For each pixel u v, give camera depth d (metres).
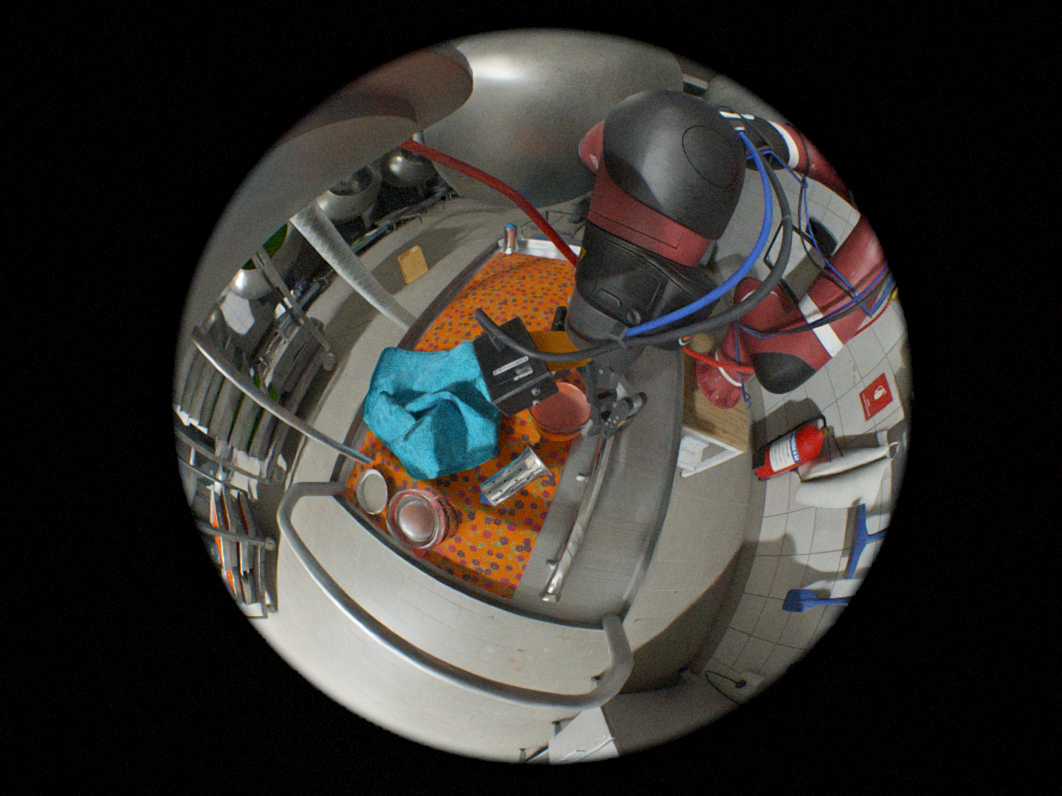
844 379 0.259
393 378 0.348
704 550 0.671
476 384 0.326
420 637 0.456
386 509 0.256
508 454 0.305
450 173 0.429
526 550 0.244
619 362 0.182
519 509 0.271
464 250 1.716
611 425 0.213
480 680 0.066
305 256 1.758
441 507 0.204
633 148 0.052
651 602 0.583
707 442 0.669
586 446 0.313
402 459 0.278
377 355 1.164
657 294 0.104
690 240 0.084
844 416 0.248
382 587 0.569
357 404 1.008
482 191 0.537
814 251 0.107
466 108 0.161
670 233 0.084
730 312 0.073
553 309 0.430
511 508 0.271
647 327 0.115
